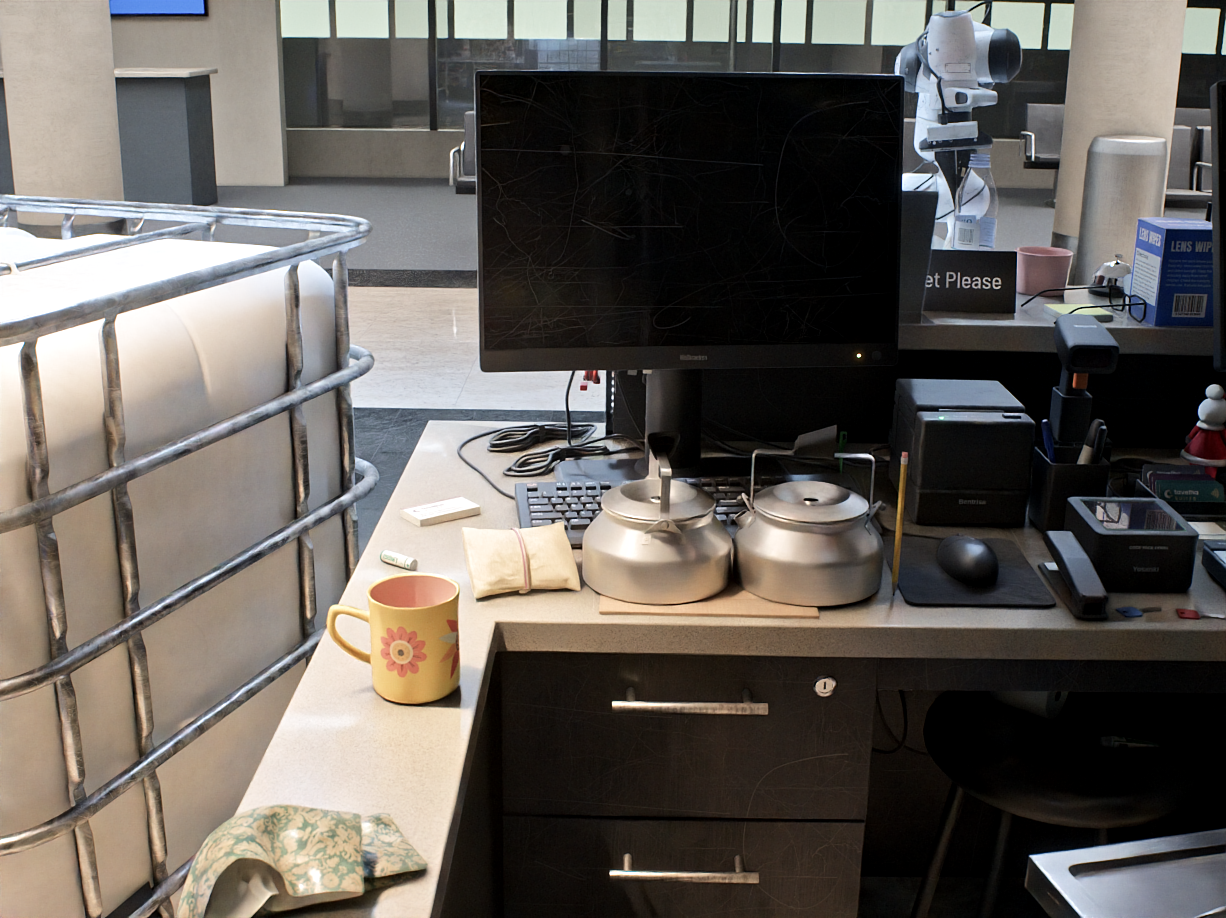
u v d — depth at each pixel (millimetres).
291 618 2304
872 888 2413
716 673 1557
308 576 2303
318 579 2371
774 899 1643
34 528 1718
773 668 1554
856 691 1561
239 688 2142
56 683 1772
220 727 2145
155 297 1838
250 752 2232
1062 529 1780
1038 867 1181
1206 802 1978
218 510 2077
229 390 2068
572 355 1791
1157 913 1131
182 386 1964
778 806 1606
